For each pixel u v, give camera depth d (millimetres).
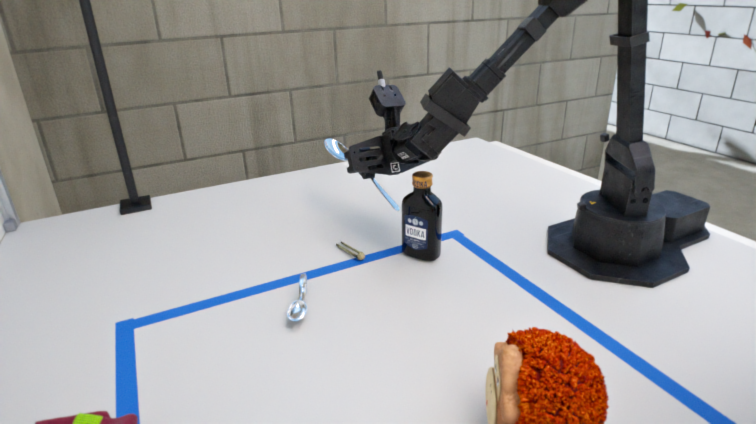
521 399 383
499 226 845
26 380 527
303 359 551
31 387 517
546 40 2117
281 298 663
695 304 620
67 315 638
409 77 1886
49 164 1450
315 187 1040
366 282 694
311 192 1015
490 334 581
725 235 795
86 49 1382
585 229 720
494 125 2168
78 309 650
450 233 825
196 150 1632
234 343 579
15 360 558
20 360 558
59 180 1479
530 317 609
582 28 2183
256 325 610
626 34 613
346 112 1825
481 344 565
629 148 655
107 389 514
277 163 1780
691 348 545
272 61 1632
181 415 479
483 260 741
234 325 611
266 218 903
